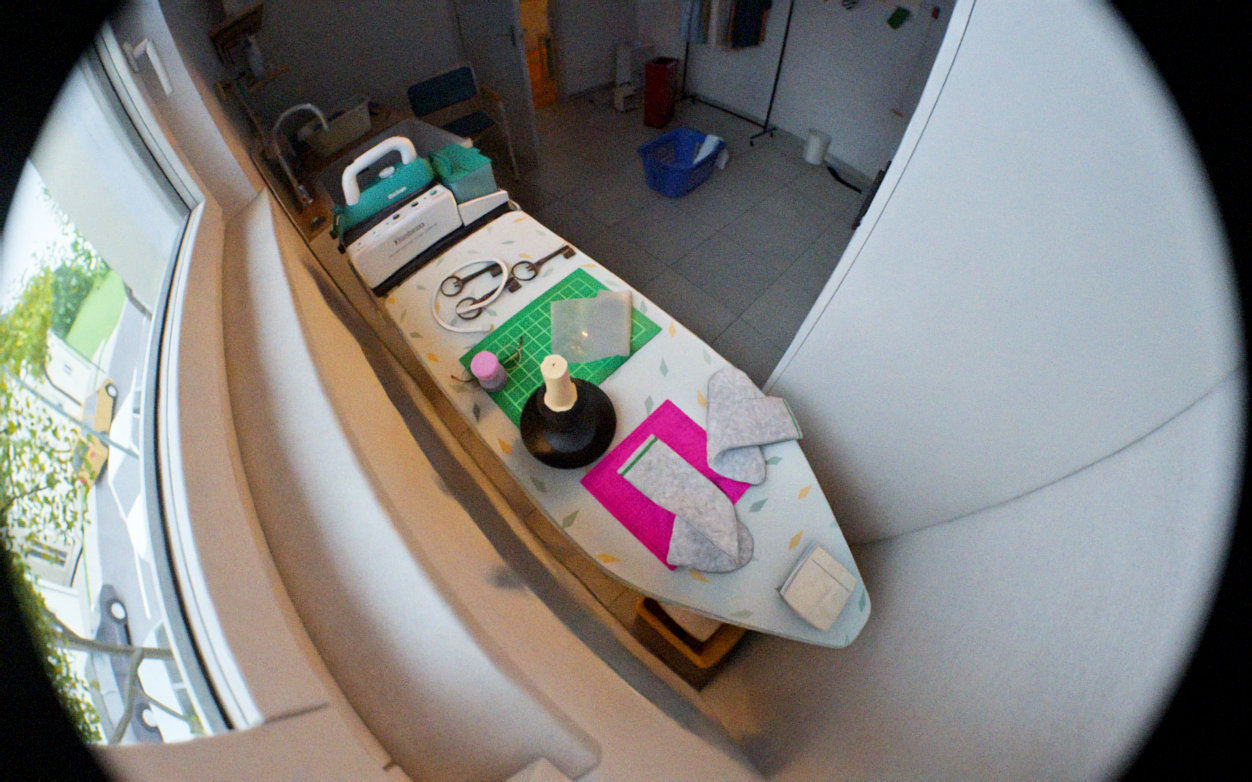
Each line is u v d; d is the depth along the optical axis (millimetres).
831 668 599
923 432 553
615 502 550
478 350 665
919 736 262
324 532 219
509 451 586
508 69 1802
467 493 753
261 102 1155
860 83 1820
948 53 175
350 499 231
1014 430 375
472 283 742
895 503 723
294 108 668
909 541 711
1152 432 134
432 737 161
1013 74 131
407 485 409
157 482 126
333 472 240
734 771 381
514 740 165
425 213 707
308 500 229
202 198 330
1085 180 128
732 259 1955
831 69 1899
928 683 333
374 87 1706
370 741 146
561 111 2883
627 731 297
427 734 162
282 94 1235
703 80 2793
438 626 197
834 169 2498
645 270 1913
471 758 157
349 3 1079
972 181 258
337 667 176
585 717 263
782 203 2216
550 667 318
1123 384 172
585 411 610
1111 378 189
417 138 1254
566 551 1334
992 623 301
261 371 283
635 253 1970
